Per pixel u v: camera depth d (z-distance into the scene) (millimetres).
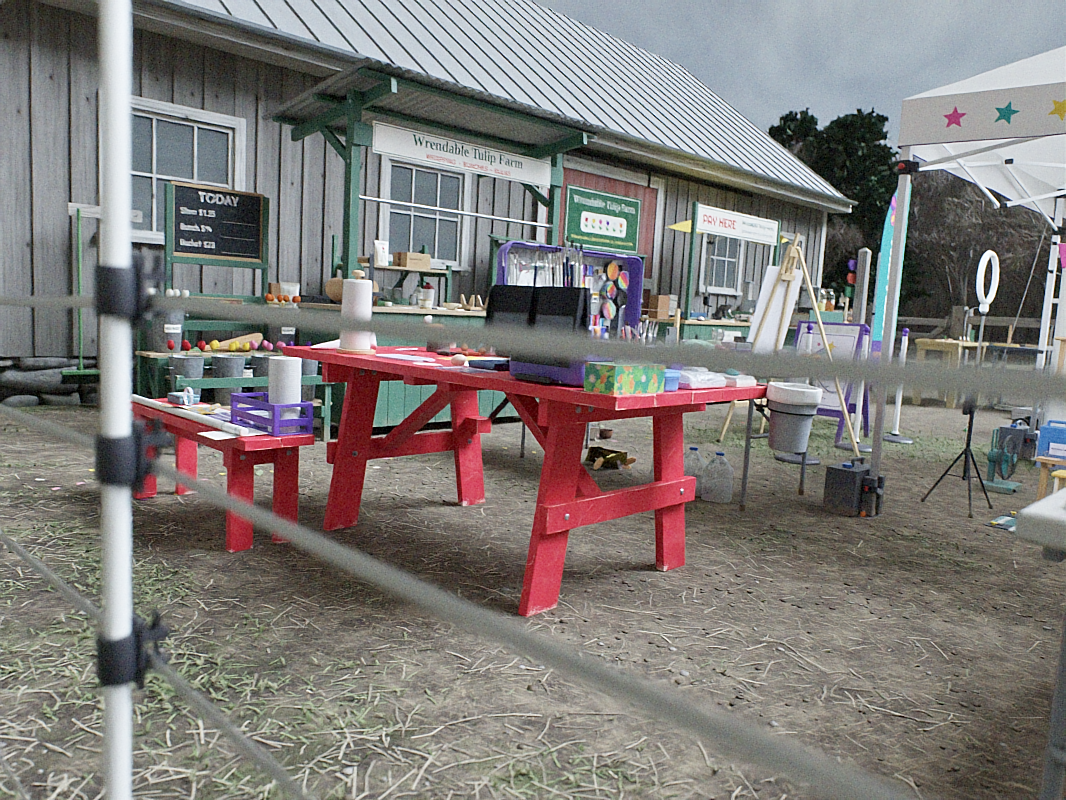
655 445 2991
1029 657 2463
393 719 1899
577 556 3215
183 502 3694
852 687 2196
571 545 3358
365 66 5018
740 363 338
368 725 1867
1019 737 1975
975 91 3718
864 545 3600
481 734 1855
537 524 2571
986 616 2794
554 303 2350
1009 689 2236
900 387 293
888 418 8473
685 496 3057
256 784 1621
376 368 3026
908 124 3927
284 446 3016
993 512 4388
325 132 5625
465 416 3839
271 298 5480
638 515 3909
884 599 2910
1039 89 3539
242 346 5027
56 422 5563
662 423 2961
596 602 2725
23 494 3681
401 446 3640
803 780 326
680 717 366
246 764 1688
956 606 2878
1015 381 267
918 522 4074
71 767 1644
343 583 2773
